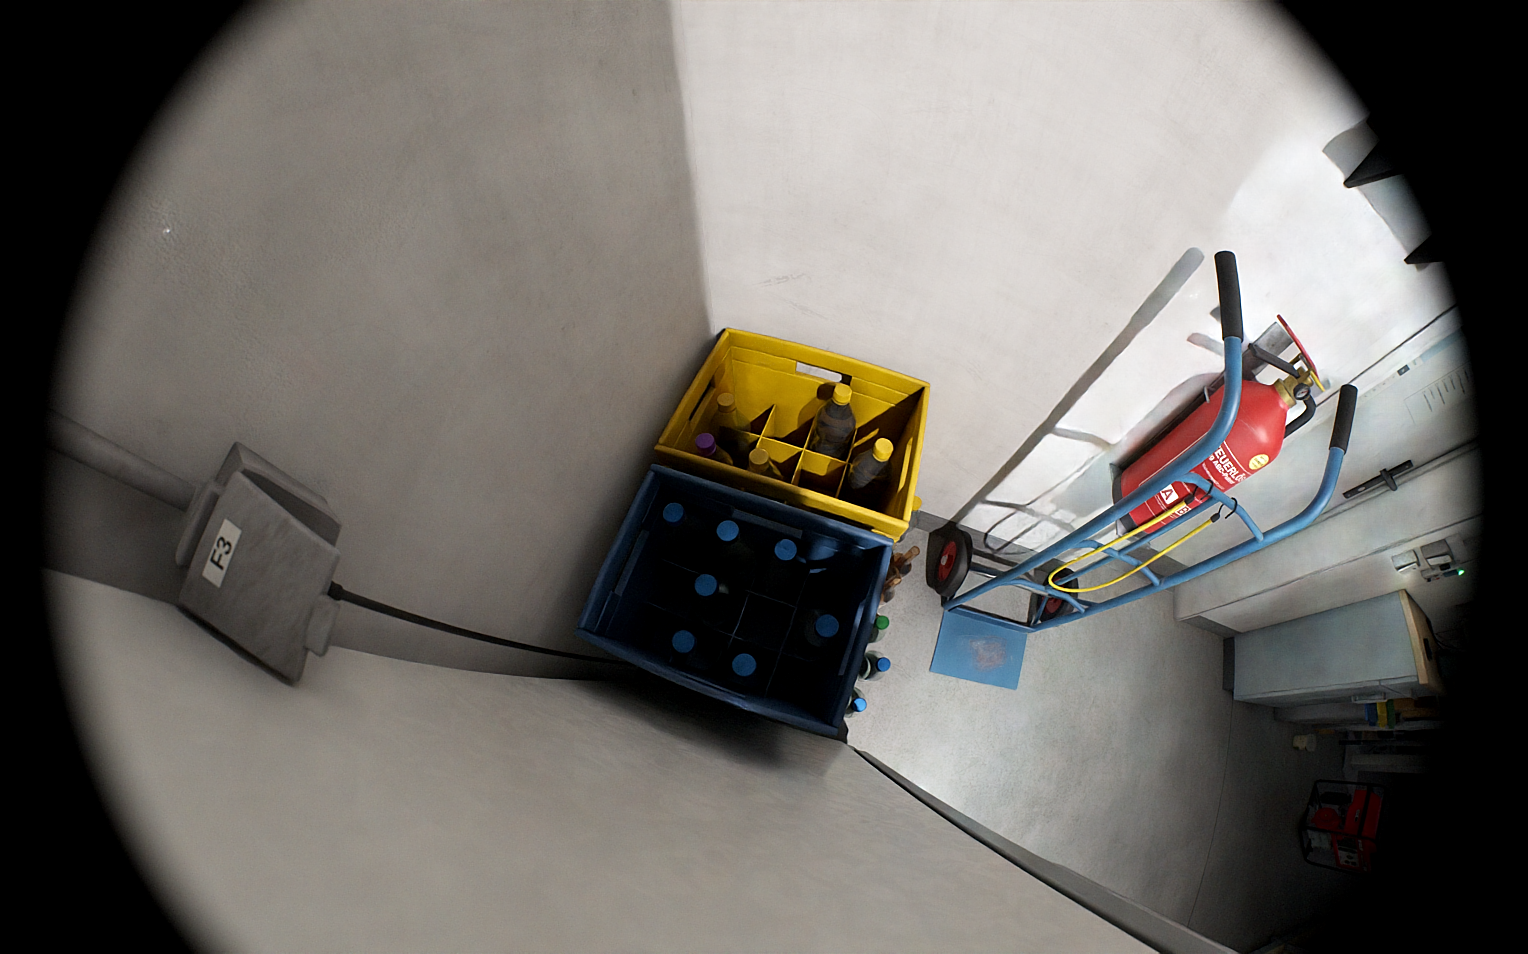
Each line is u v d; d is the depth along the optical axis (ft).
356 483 0.575
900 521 1.794
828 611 2.571
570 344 1.240
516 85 0.450
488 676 0.971
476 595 1.111
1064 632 3.414
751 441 2.836
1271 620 2.049
